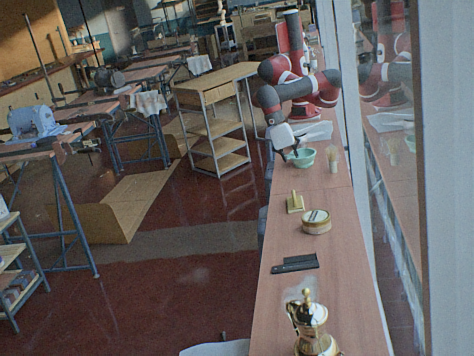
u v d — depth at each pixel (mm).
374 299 1264
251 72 5016
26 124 3628
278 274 1449
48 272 3867
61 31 9587
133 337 2927
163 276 3486
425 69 534
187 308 3087
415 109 591
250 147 5679
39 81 7491
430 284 649
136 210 4620
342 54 2180
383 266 2870
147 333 2936
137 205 4725
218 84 4765
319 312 1012
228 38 13111
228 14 13894
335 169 2035
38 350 2988
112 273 3662
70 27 14662
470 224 605
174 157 5870
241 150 5643
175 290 3296
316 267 1437
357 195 2462
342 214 1705
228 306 3025
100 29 14586
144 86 5118
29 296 3589
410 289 2630
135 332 2967
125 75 5787
